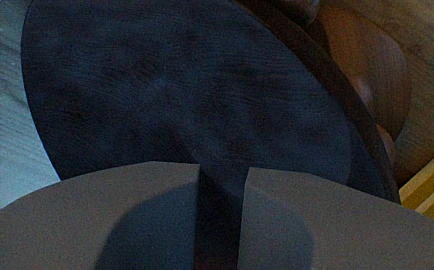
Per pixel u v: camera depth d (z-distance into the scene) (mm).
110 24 227
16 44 245
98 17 221
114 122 268
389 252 67
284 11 223
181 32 233
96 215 71
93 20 223
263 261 92
